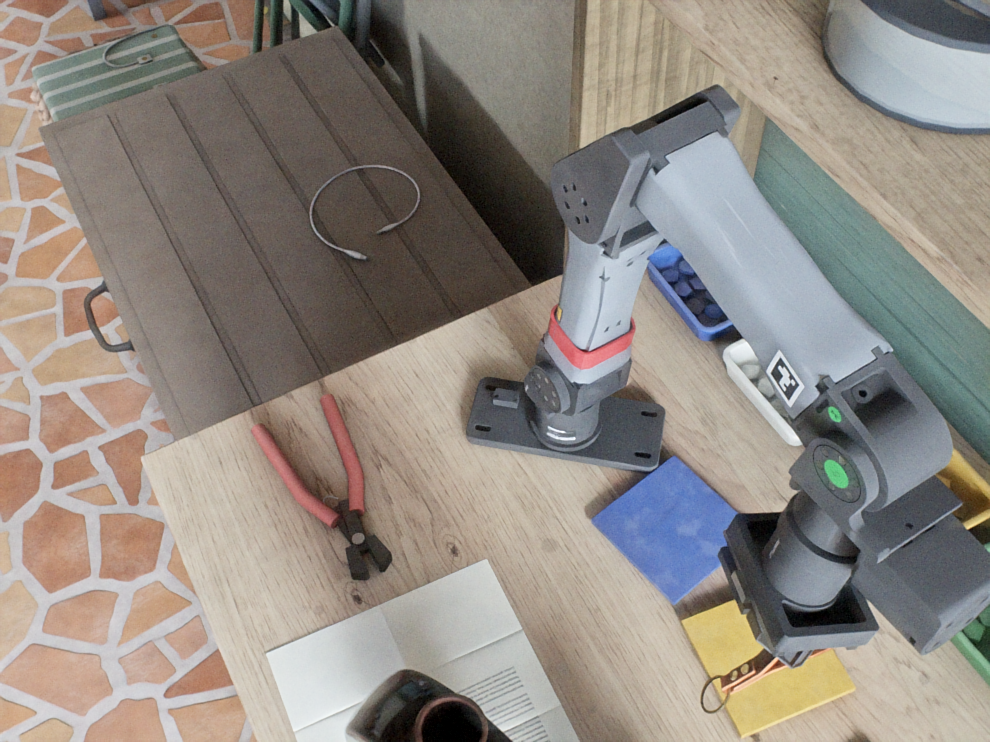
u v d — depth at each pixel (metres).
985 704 0.929
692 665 0.954
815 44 0.786
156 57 2.251
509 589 1.000
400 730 0.744
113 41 2.286
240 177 1.807
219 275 1.683
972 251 0.668
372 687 0.948
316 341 1.604
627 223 0.755
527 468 1.074
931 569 0.652
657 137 0.684
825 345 0.641
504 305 1.196
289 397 1.130
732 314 0.681
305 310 1.638
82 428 2.200
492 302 1.640
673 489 1.049
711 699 0.937
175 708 1.864
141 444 2.175
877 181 0.704
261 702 0.943
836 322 0.649
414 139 1.856
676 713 0.930
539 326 1.177
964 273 0.658
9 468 2.149
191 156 1.839
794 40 0.789
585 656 0.961
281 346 1.600
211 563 1.021
